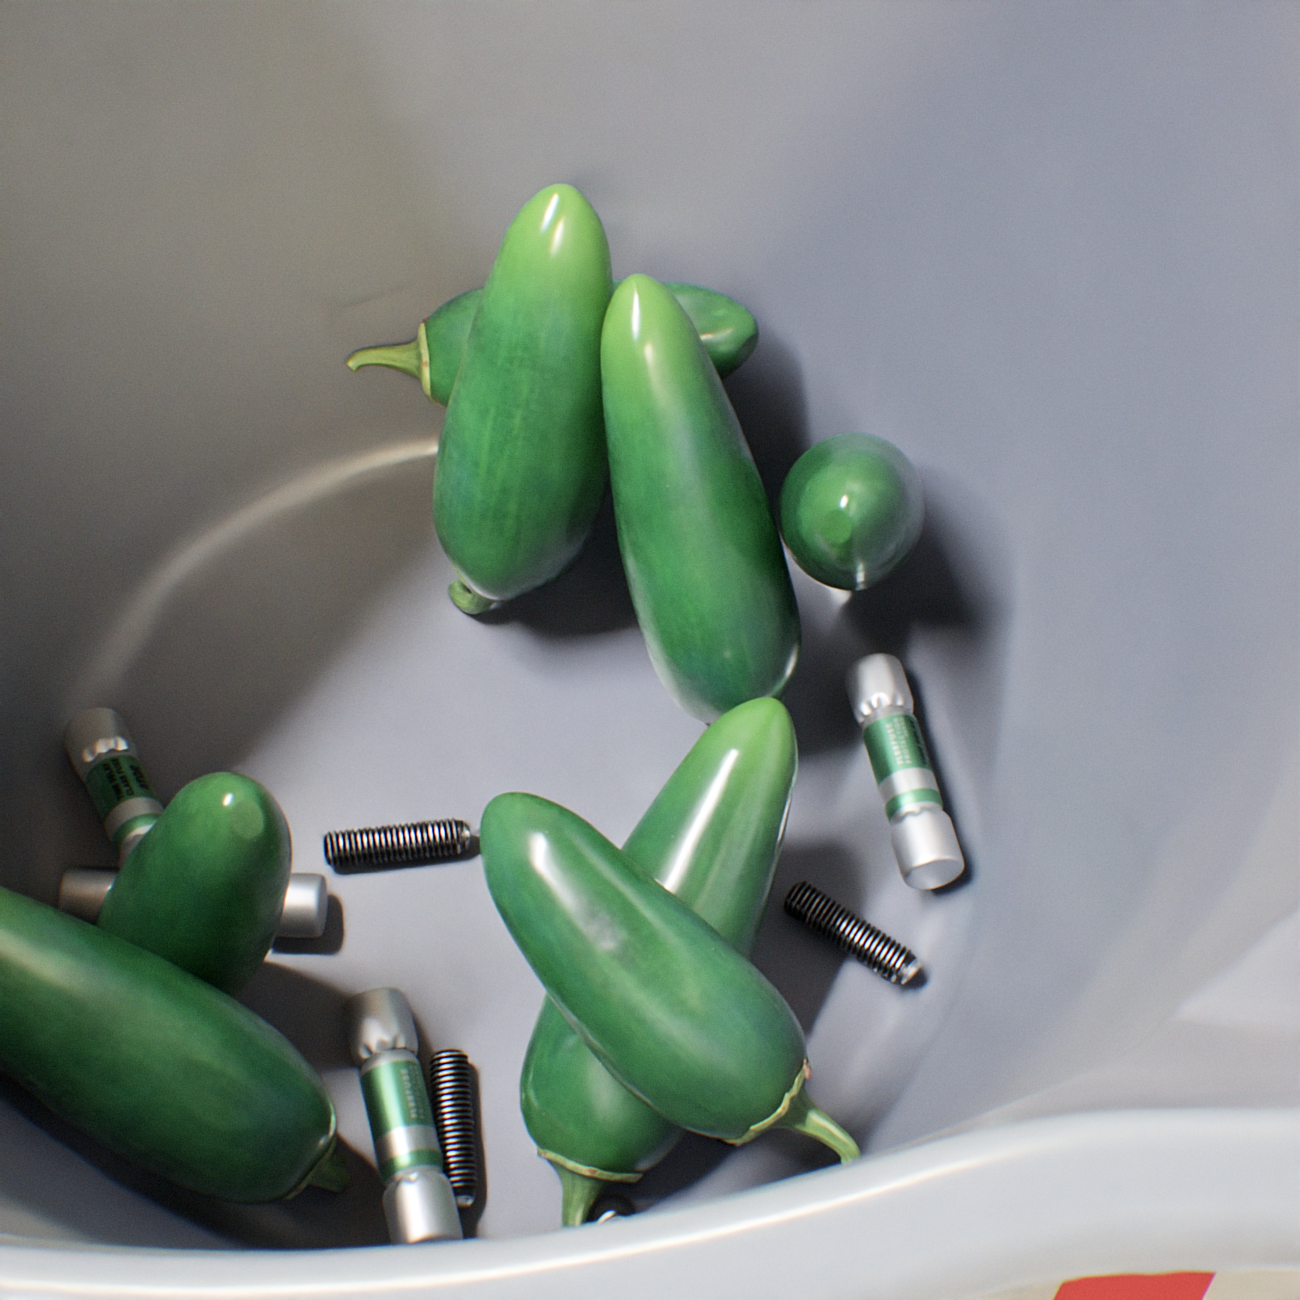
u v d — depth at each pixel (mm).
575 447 393
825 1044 404
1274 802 262
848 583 381
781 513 396
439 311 427
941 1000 403
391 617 449
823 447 390
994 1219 122
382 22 385
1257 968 195
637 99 398
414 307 441
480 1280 120
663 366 370
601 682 442
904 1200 123
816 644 448
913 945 414
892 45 363
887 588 447
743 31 378
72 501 421
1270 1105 133
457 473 401
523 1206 388
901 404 417
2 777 413
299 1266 122
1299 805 247
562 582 454
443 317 425
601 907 343
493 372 384
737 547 384
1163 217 331
